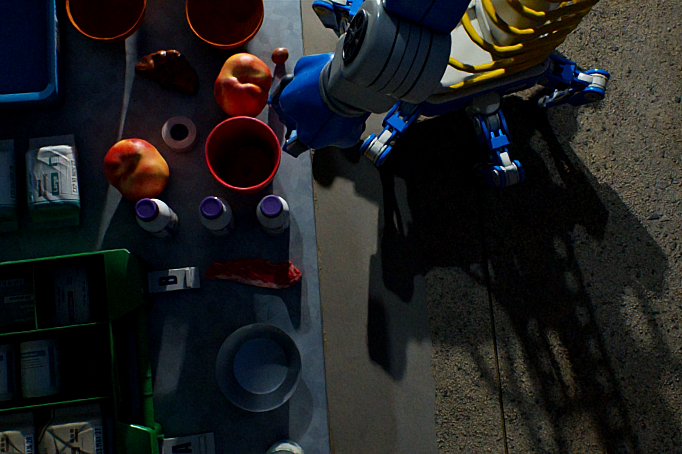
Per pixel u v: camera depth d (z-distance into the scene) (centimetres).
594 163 183.0
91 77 105.1
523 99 185.5
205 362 98.3
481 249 177.9
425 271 176.4
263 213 90.5
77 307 96.7
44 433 89.7
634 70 188.1
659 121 185.8
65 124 103.7
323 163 180.3
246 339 98.0
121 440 89.0
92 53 105.8
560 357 173.8
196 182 102.8
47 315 96.0
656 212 181.3
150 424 91.1
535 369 173.1
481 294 175.9
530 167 182.2
